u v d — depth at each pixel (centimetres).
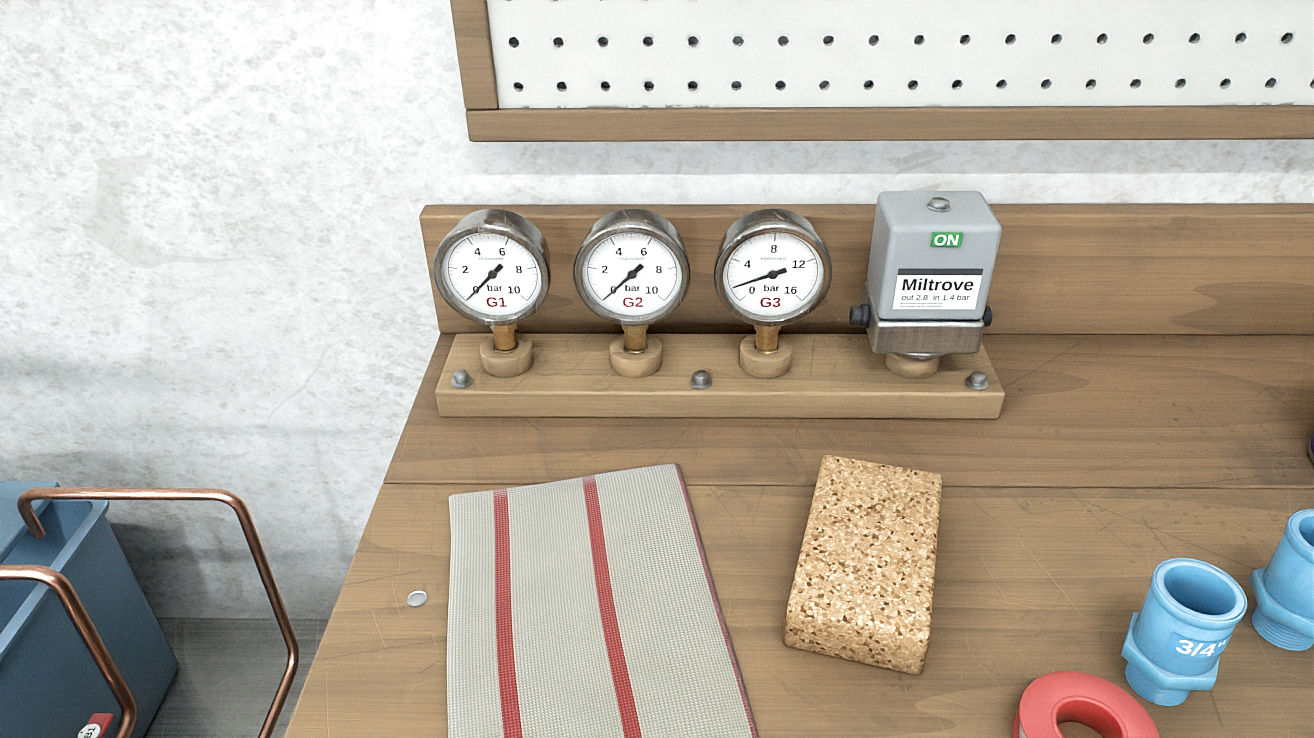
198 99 58.4
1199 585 39.9
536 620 44.7
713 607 45.4
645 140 56.6
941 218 51.1
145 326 68.3
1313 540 42.6
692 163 60.1
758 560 48.1
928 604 42.0
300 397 71.8
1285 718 40.4
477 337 61.5
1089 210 59.7
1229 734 39.8
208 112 58.8
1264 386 59.5
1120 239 60.1
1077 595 46.0
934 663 42.9
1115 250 60.6
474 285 54.8
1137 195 60.7
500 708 40.8
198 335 68.7
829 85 54.9
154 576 83.9
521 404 57.1
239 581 84.0
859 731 40.1
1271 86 54.4
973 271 51.8
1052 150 59.1
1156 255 60.7
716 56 54.0
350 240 63.9
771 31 53.1
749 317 55.1
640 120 55.8
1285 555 41.4
